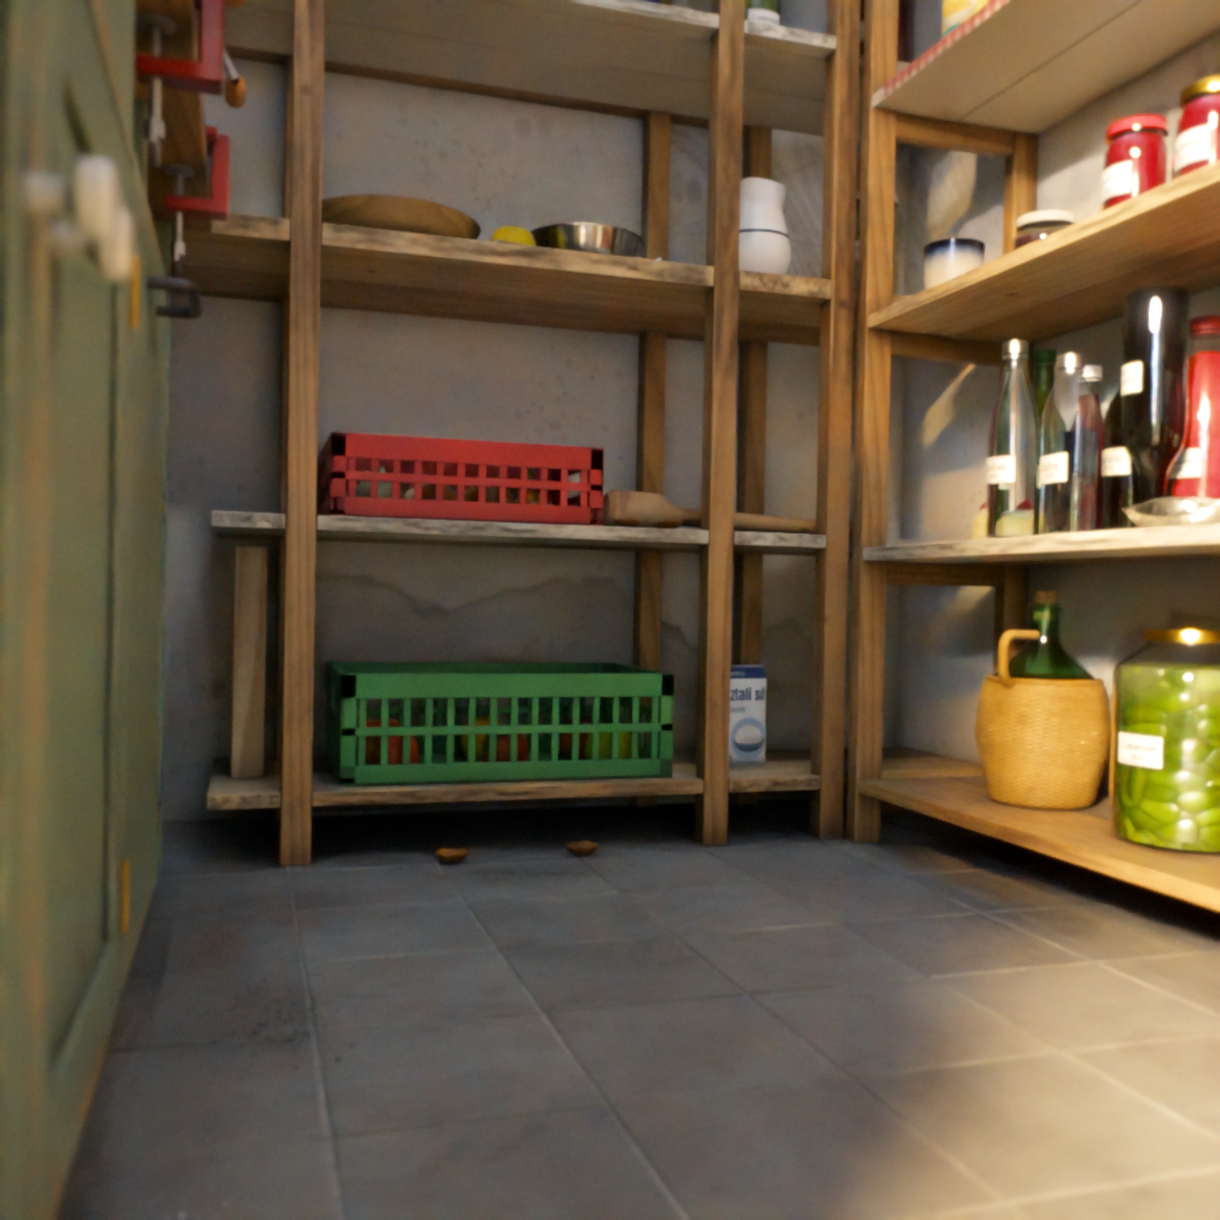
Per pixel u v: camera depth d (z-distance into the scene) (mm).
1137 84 1699
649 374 2087
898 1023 1046
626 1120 841
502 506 1717
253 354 1926
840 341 1843
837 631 1849
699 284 1770
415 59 1898
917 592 2234
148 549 996
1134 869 1254
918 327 1804
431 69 1933
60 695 571
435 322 2015
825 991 1129
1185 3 1482
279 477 1941
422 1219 702
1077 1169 781
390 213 1723
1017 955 1257
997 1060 970
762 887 1534
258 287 1836
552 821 1953
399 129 1991
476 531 1673
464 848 1657
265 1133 810
